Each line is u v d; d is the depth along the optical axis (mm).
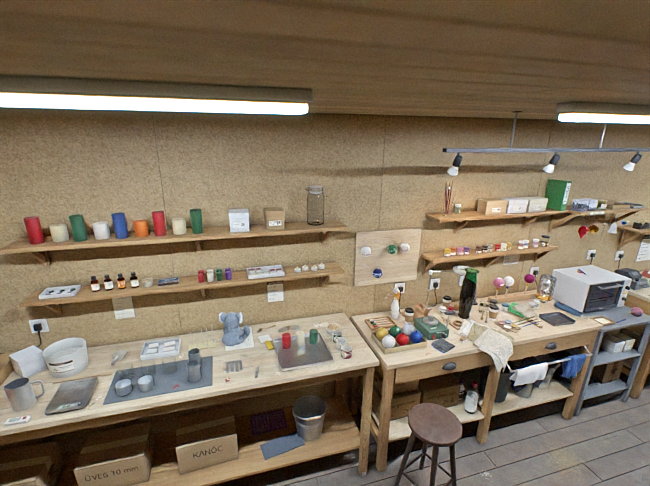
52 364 1805
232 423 2174
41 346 2024
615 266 3256
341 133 2139
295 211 2209
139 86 803
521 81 731
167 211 1993
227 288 2238
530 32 379
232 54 508
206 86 841
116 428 2126
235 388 1789
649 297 2842
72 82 765
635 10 308
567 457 2454
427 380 2542
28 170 1748
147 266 2055
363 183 2282
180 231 1918
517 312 2601
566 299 2876
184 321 2224
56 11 330
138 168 1884
